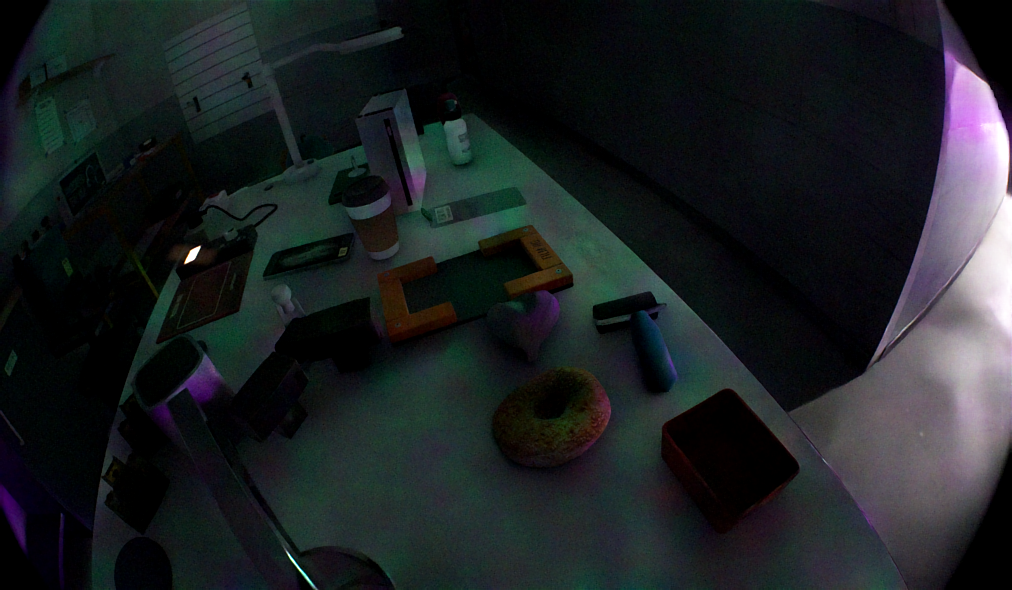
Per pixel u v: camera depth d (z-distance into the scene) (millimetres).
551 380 370
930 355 1109
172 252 2923
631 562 268
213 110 2969
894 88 731
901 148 797
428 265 557
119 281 1814
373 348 485
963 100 597
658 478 316
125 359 1345
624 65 2069
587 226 603
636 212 2162
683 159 1927
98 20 1959
